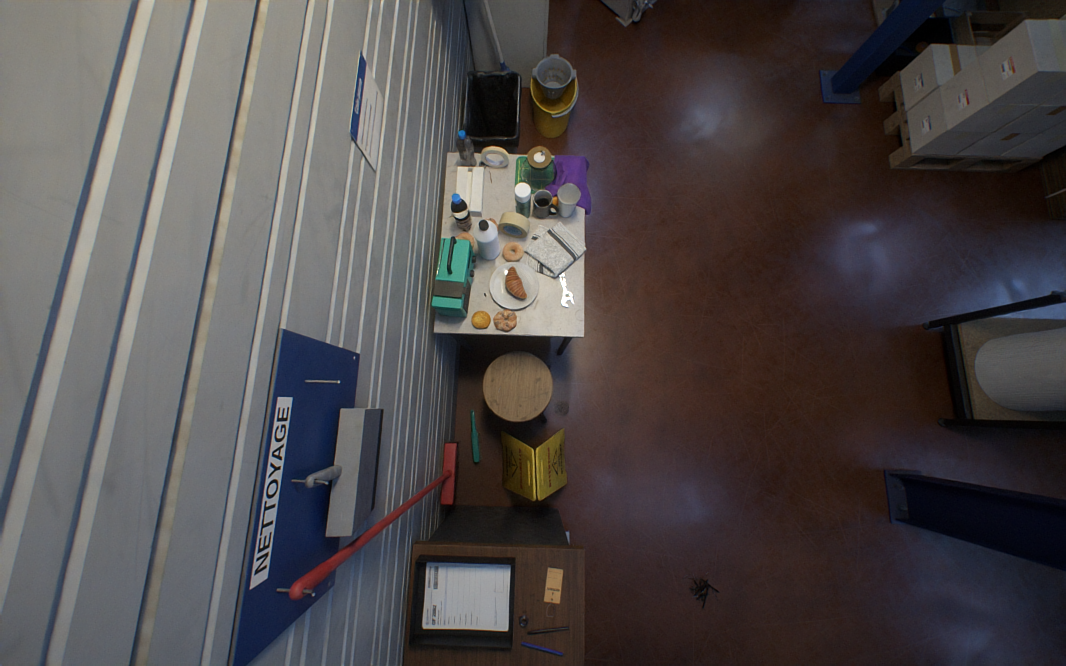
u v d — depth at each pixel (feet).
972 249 7.985
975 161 7.974
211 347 1.663
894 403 7.408
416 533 4.905
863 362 7.550
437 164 5.414
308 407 2.351
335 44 2.600
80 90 1.158
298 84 2.227
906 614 6.747
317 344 2.430
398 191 3.915
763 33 8.935
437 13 5.162
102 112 1.219
